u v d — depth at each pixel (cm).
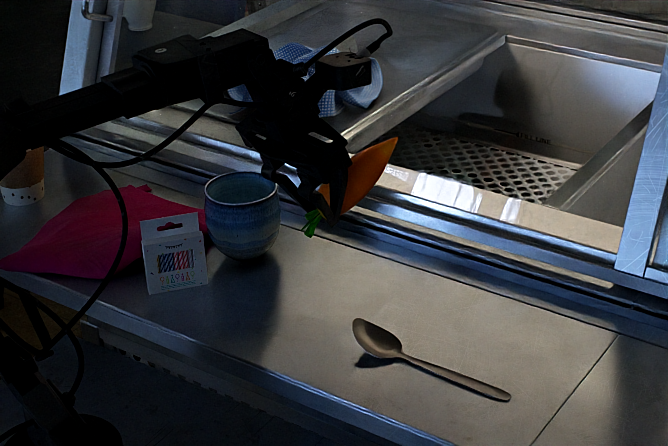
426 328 123.1
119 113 102.3
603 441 106.5
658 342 119.7
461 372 116.2
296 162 111.8
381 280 131.6
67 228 139.7
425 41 191.2
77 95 102.3
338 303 127.8
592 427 108.2
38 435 114.4
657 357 117.5
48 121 98.5
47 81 226.1
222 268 134.9
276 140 115.9
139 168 158.3
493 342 120.5
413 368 117.0
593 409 110.5
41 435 113.3
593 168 149.8
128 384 138.9
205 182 153.2
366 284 131.0
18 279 137.2
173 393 137.2
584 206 148.1
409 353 119.2
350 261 135.4
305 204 122.8
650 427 108.0
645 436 106.9
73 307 133.0
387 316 125.3
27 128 97.4
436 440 107.9
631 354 118.0
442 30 195.6
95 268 132.9
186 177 154.9
